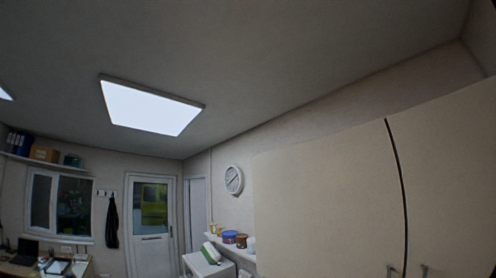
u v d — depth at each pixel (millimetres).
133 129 1053
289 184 522
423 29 226
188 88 650
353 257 277
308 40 414
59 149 1091
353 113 608
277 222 521
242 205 1115
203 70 547
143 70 487
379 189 283
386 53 395
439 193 152
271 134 1027
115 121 815
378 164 300
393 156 270
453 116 142
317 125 764
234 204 1195
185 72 544
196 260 1005
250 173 1118
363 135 348
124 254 1356
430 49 284
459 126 128
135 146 1558
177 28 349
